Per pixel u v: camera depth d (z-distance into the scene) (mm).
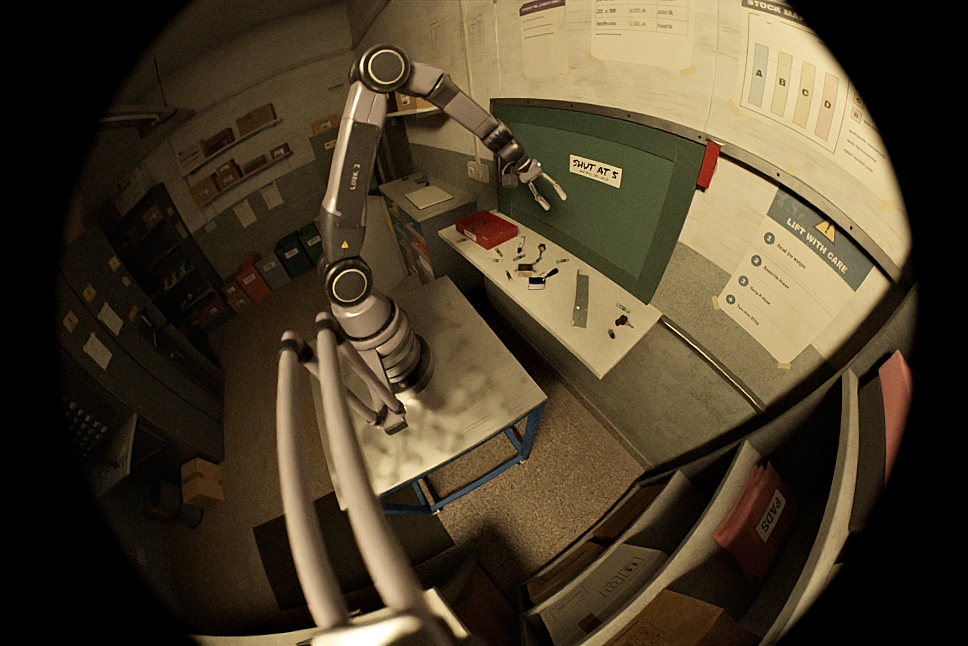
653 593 270
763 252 376
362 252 1899
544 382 1639
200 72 767
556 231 985
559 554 945
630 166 578
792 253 304
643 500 819
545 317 778
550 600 512
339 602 61
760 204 336
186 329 2003
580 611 376
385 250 2116
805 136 160
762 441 392
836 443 174
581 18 384
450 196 1414
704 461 611
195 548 641
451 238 1125
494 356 700
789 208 273
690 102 349
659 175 520
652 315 745
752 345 482
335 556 927
